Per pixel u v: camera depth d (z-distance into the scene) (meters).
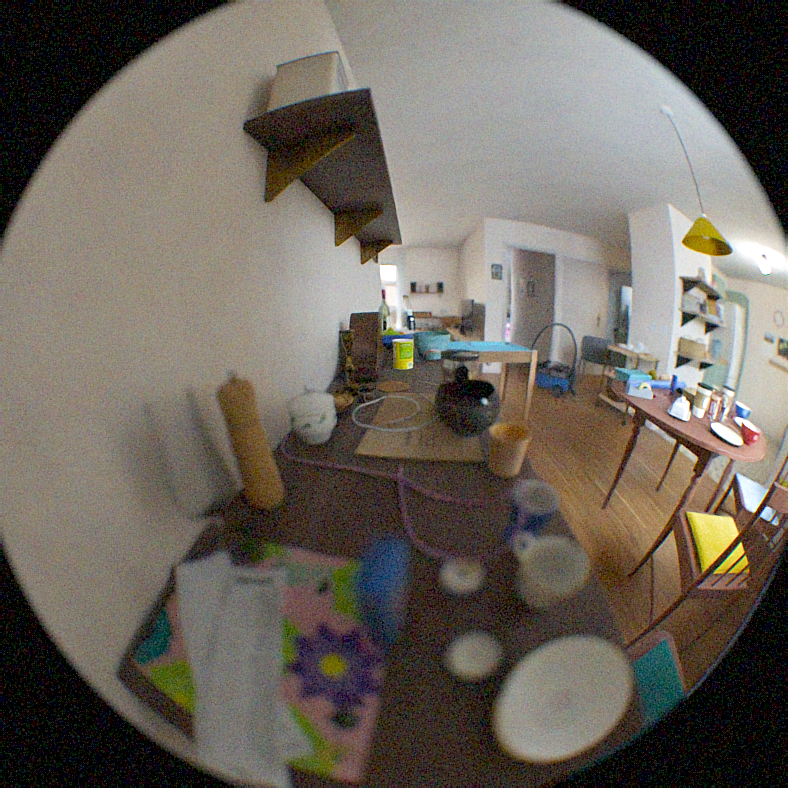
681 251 1.131
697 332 1.378
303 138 0.286
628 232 2.145
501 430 0.367
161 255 0.170
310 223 0.562
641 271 1.749
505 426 0.365
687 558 0.296
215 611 0.136
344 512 0.287
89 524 0.081
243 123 0.204
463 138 1.261
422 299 5.956
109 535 0.100
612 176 1.117
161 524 0.172
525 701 0.064
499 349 2.282
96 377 0.113
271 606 0.154
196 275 0.233
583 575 0.127
